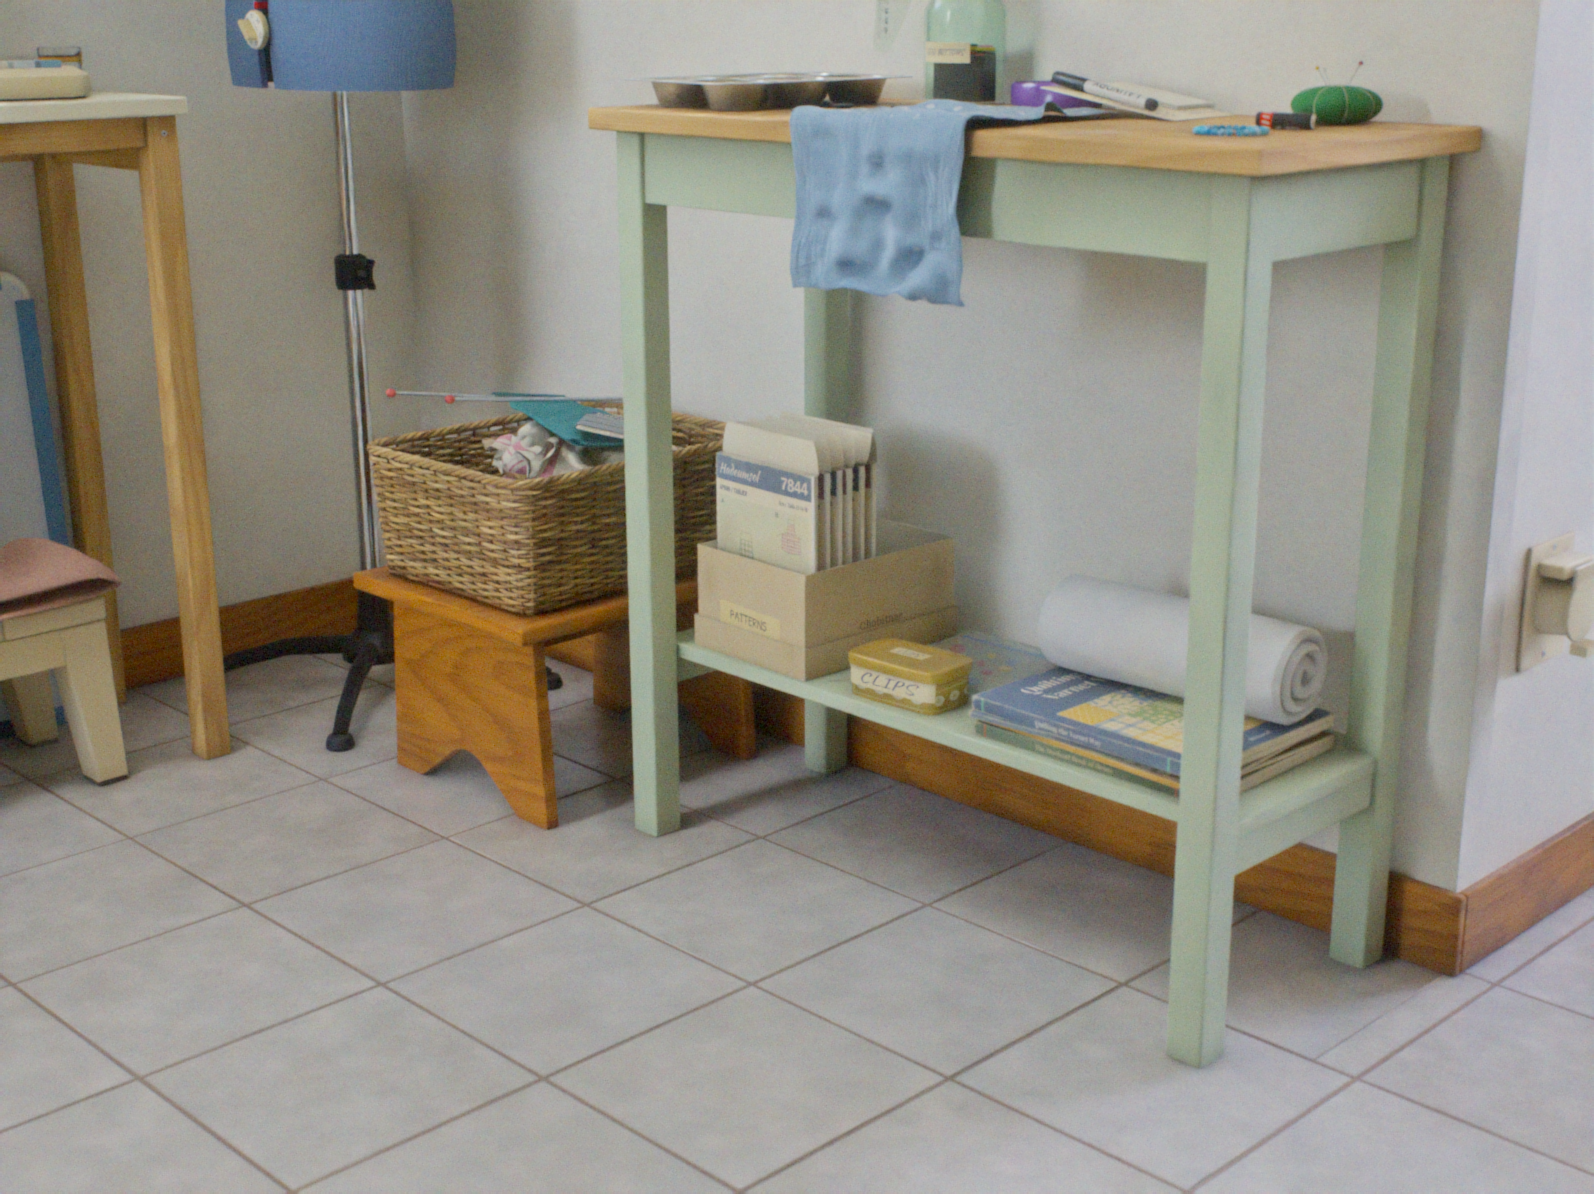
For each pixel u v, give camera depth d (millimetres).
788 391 2496
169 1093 1787
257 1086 1798
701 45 2482
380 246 2966
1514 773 2014
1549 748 2061
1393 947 2025
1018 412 2244
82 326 2612
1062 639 2025
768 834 2332
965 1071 1821
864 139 1832
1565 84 1803
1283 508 2027
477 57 2799
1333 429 1969
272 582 2951
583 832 2335
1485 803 1981
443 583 2367
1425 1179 1652
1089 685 2025
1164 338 2087
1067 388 2189
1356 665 1936
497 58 2768
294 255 2871
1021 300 2209
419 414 3072
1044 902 2153
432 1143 1709
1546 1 1749
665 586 2250
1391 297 1834
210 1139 1715
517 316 2852
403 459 2346
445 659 2417
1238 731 1749
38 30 2557
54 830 2346
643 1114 1751
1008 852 2278
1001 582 2312
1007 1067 1825
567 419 2420
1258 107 1956
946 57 2082
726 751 2570
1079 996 1953
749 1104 1766
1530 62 1760
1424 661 1950
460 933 2088
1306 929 2090
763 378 2523
